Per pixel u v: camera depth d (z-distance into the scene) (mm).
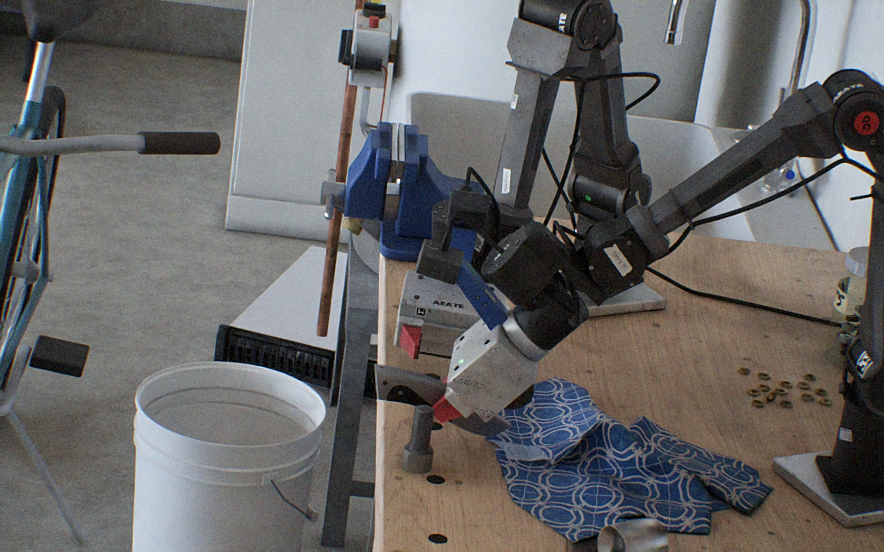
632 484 2262
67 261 4907
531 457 2290
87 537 3824
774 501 2285
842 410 2302
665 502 2232
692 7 3669
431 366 2479
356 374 3777
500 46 3615
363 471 4179
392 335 2542
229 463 3425
